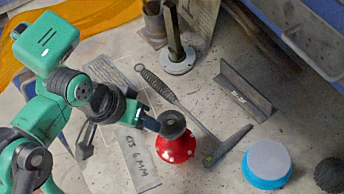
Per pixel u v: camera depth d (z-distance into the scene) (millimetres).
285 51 843
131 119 485
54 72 422
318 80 790
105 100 462
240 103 772
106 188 707
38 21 576
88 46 918
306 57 568
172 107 792
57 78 415
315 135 721
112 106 477
